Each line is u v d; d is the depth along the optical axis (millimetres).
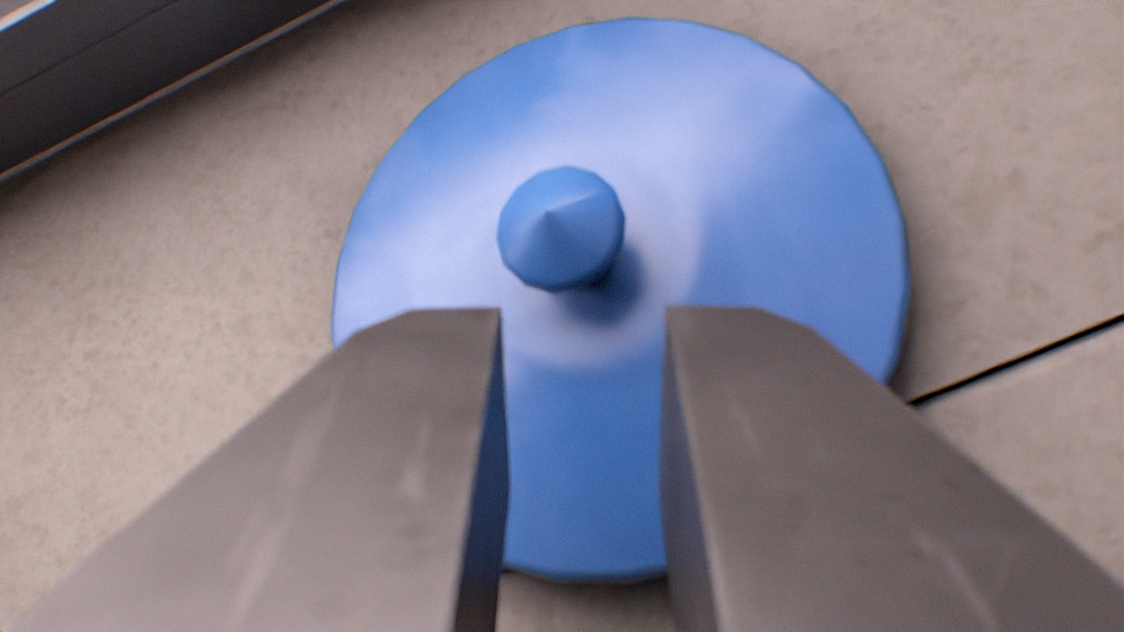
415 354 95
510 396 137
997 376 135
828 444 81
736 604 64
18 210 197
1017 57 146
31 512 174
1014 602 65
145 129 194
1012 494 75
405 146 161
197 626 64
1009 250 138
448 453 80
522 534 135
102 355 180
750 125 141
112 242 187
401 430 83
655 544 129
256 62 190
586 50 155
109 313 182
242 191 182
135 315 180
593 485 132
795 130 140
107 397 177
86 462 174
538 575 135
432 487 76
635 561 130
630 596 139
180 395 172
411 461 79
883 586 66
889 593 65
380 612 64
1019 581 66
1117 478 126
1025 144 142
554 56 156
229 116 188
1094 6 145
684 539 85
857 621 63
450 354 95
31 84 182
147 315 180
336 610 65
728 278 132
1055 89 143
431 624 63
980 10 150
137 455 171
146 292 181
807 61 156
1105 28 144
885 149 148
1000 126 144
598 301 135
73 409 178
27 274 191
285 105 185
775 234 134
